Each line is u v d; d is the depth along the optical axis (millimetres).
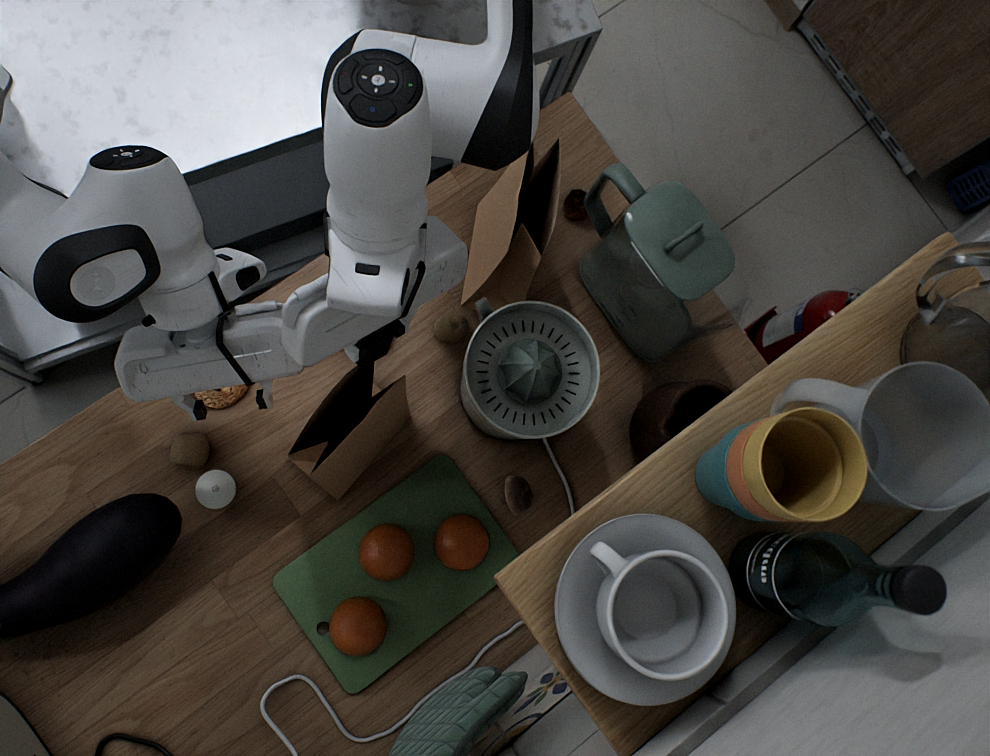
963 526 767
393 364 1334
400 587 1286
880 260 2397
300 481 1294
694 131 2375
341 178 765
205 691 1242
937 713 555
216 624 1255
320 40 1407
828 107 2435
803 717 656
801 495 705
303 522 1288
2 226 925
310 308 856
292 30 1403
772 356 1775
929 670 604
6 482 1243
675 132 2368
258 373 1064
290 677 1252
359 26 1418
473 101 802
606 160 1420
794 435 705
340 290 809
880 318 840
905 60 2148
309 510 1291
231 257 1035
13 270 910
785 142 2405
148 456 1272
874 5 2128
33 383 2056
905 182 2436
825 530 806
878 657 663
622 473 1359
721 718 727
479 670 1042
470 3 1448
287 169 1963
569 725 922
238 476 1284
